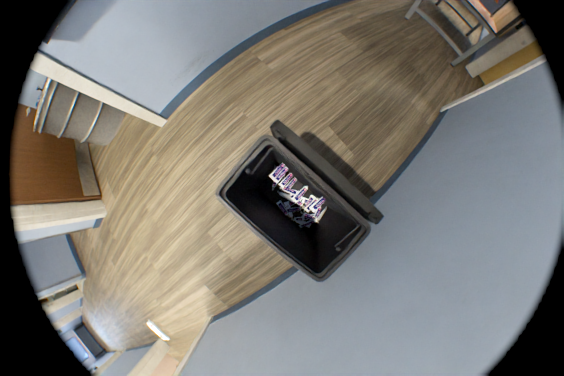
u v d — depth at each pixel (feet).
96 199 2.894
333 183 1.651
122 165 3.159
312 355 0.955
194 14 1.632
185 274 3.074
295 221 3.100
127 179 3.147
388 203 2.447
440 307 0.609
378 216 1.543
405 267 1.213
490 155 1.031
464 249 0.788
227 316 2.691
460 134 1.871
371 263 1.648
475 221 0.847
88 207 2.456
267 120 3.188
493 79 2.671
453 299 0.569
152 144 3.175
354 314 1.165
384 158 3.166
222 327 2.324
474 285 0.495
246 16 2.347
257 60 3.238
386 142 3.177
